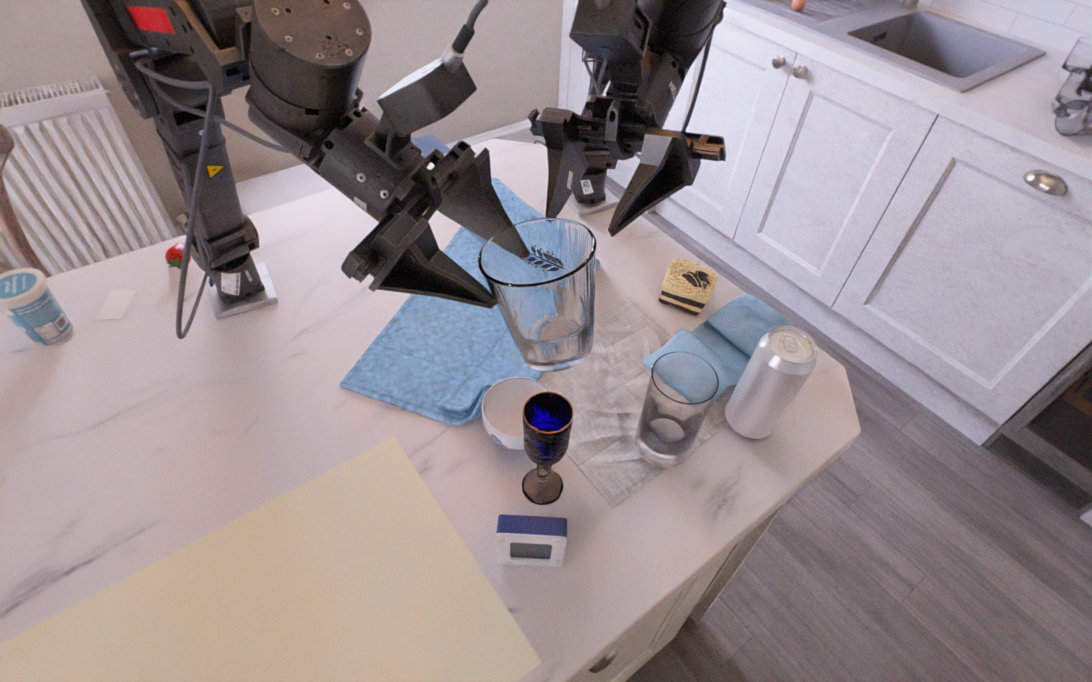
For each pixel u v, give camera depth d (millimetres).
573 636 592
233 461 705
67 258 1856
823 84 1758
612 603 616
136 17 485
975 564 1615
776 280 2274
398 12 2130
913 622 1502
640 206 466
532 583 626
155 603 593
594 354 849
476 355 833
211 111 413
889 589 1556
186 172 637
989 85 1576
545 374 819
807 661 1427
